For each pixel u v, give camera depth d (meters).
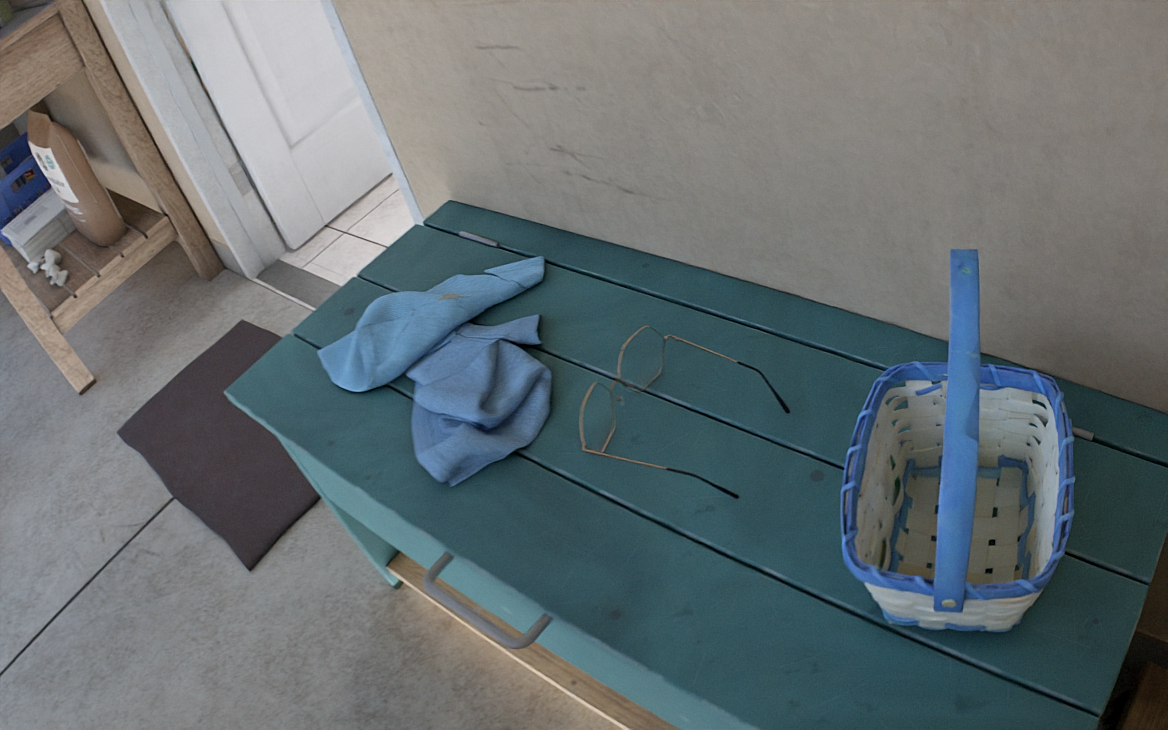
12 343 2.301
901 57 0.606
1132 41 0.464
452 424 0.844
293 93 2.006
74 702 1.242
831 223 0.772
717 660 0.598
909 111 0.634
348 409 0.914
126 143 1.896
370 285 1.081
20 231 2.131
